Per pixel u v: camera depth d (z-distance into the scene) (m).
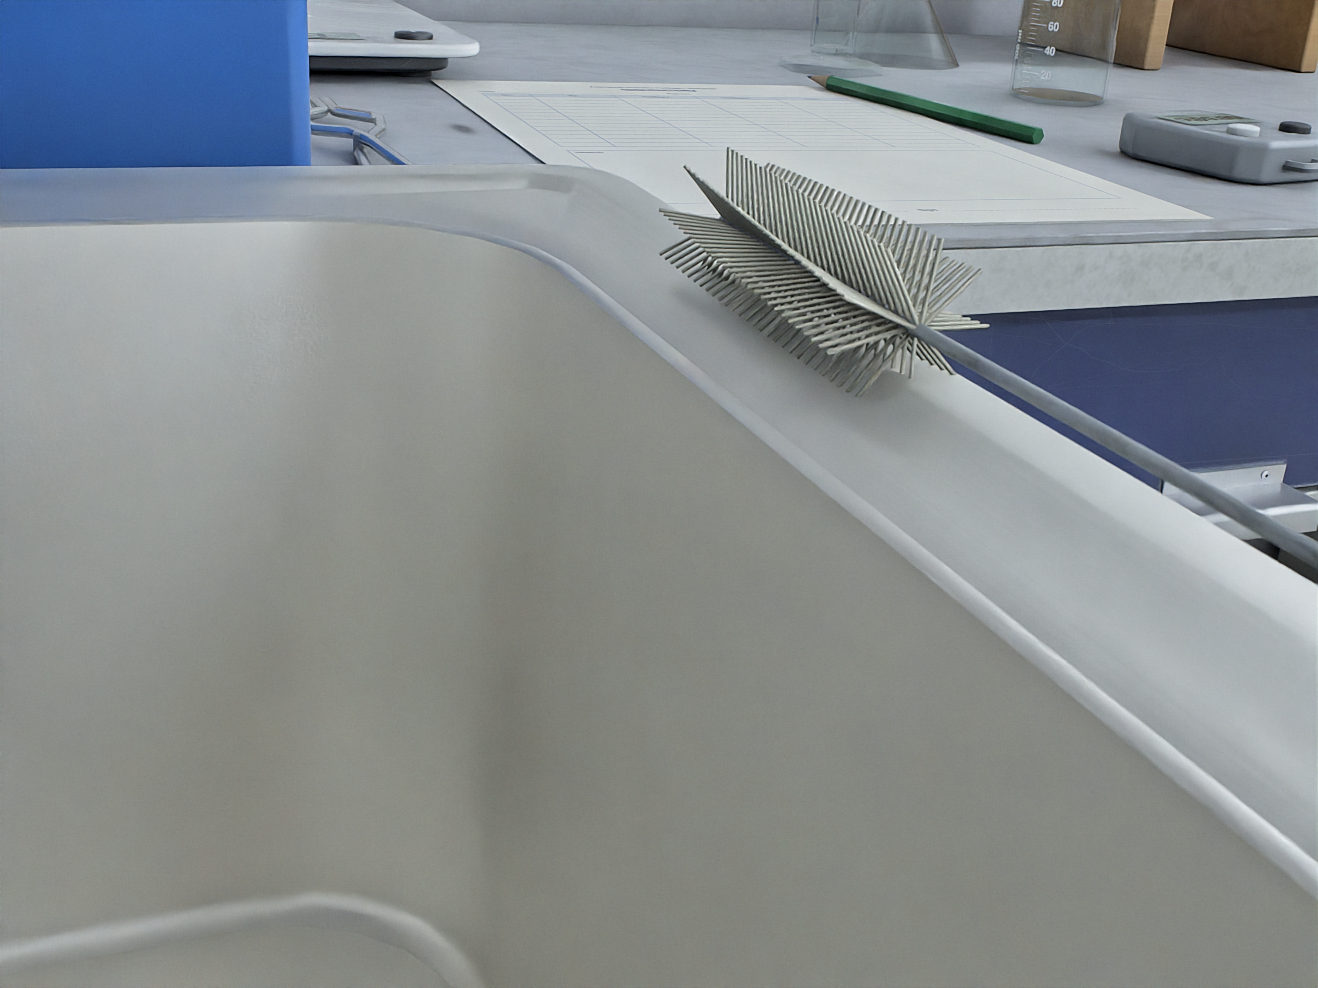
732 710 0.252
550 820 0.339
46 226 0.337
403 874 0.404
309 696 0.393
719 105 0.688
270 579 0.381
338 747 0.398
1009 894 0.182
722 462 0.255
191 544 0.371
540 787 0.345
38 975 0.380
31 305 0.341
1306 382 0.574
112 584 0.367
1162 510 0.206
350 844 0.406
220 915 0.402
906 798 0.203
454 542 0.374
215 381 0.361
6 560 0.356
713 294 0.294
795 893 0.232
